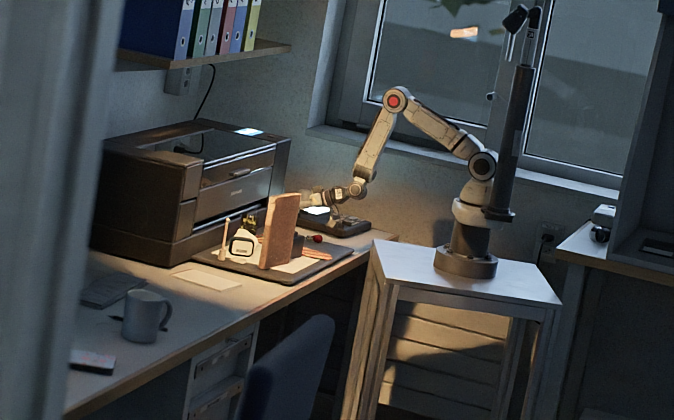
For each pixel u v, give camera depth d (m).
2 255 1.701
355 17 5.332
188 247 4.270
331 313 5.214
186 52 4.429
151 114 5.064
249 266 4.290
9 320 1.708
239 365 4.090
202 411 3.842
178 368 3.711
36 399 1.765
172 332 3.662
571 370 4.998
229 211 4.597
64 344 1.774
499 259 4.727
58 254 1.735
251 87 5.313
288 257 4.377
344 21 5.367
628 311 5.028
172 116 5.222
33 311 1.718
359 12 5.325
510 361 4.768
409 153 5.163
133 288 3.947
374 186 5.228
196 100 5.377
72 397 3.132
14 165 1.683
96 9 1.686
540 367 4.356
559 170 5.213
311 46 5.233
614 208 4.848
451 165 5.127
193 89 5.335
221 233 4.477
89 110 1.706
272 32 5.267
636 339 5.031
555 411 4.595
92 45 1.692
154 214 4.166
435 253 4.503
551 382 4.572
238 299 4.027
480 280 4.431
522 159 5.245
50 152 1.675
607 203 4.992
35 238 1.687
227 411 4.101
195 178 4.204
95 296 3.799
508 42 5.138
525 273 4.608
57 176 1.702
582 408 5.111
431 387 5.143
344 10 5.363
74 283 1.765
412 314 5.132
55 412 1.790
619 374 5.061
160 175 4.148
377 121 4.514
